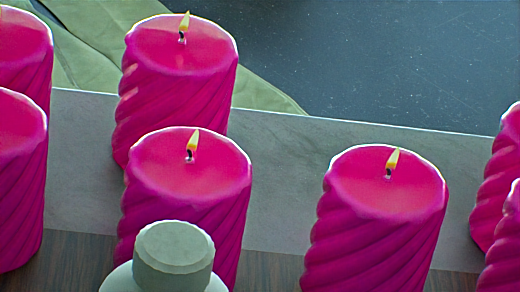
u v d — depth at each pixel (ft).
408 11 9.335
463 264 3.162
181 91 3.057
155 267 2.120
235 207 2.789
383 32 9.107
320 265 2.920
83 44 8.529
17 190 2.813
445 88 8.741
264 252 3.087
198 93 3.077
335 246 2.851
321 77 8.643
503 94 8.781
